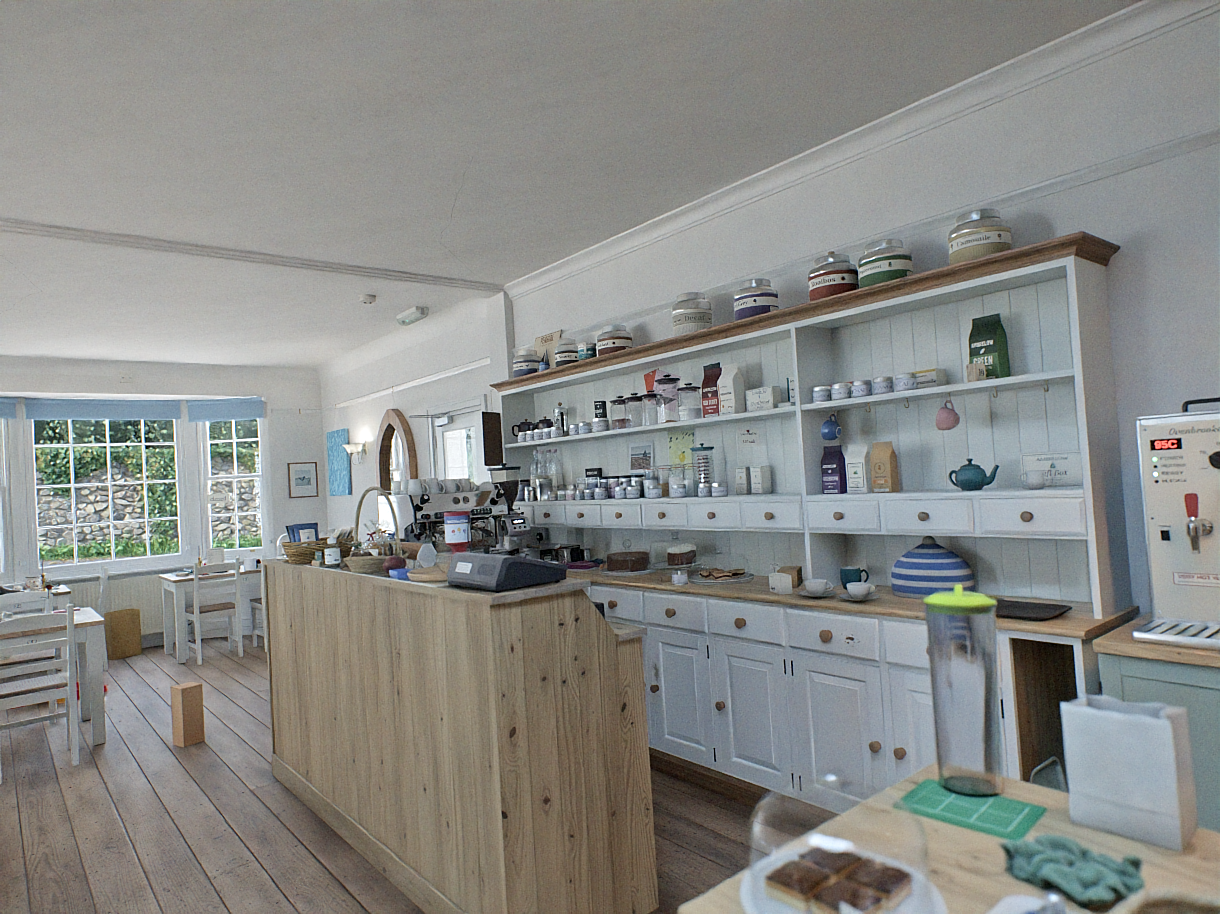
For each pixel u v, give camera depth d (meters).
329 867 2.937
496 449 5.040
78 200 3.400
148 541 7.785
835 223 3.346
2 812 3.696
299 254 4.340
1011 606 2.591
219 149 2.984
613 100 2.782
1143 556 2.500
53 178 3.161
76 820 3.542
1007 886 0.943
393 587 2.689
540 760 2.264
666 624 3.576
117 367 7.258
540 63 2.506
